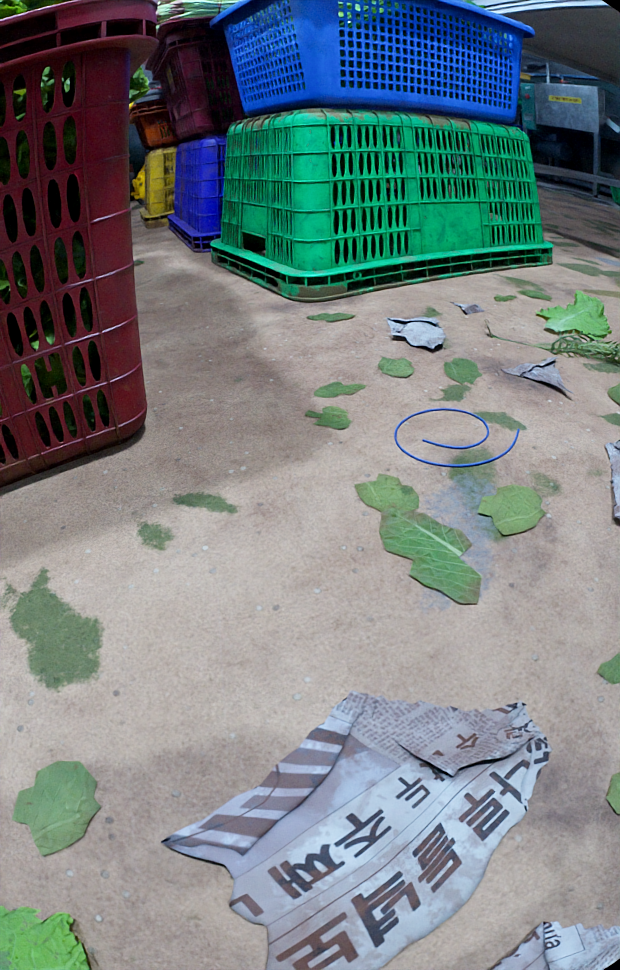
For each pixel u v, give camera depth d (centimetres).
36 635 32.7
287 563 37.2
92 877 19.4
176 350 68.9
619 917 14.1
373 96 67.6
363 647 31.1
